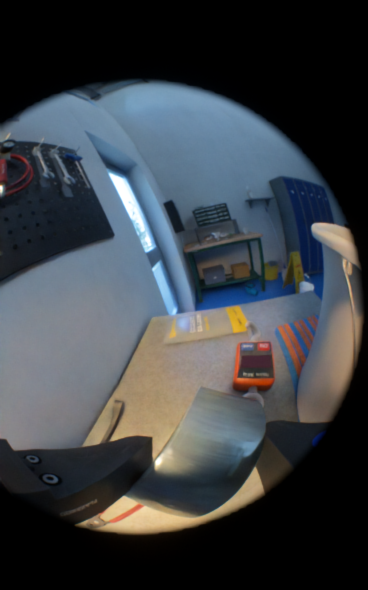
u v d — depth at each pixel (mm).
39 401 202
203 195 1735
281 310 283
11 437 106
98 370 366
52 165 242
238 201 1517
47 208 259
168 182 1813
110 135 671
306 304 220
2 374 155
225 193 1543
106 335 420
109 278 473
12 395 157
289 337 203
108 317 441
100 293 426
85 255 389
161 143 1318
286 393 120
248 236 1324
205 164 1349
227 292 2074
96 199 434
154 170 1741
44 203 249
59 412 230
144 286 691
